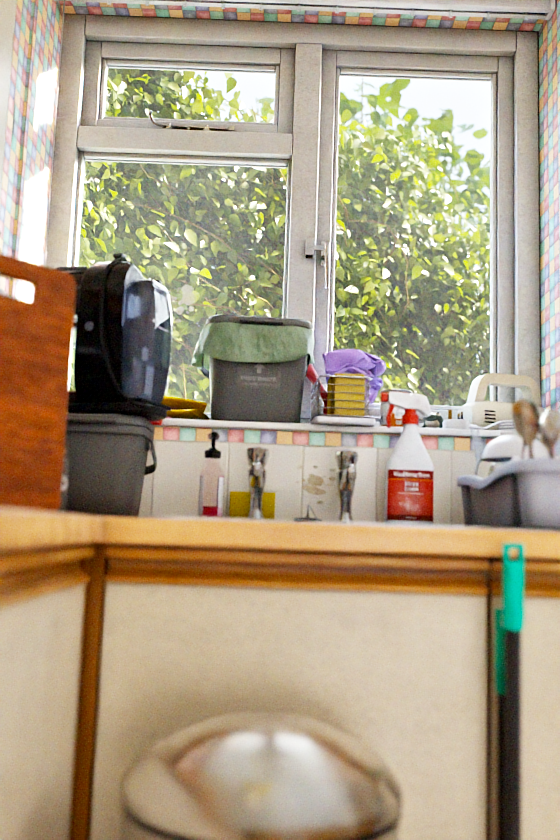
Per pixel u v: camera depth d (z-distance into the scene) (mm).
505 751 1007
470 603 1104
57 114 2030
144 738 1077
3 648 757
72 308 1146
